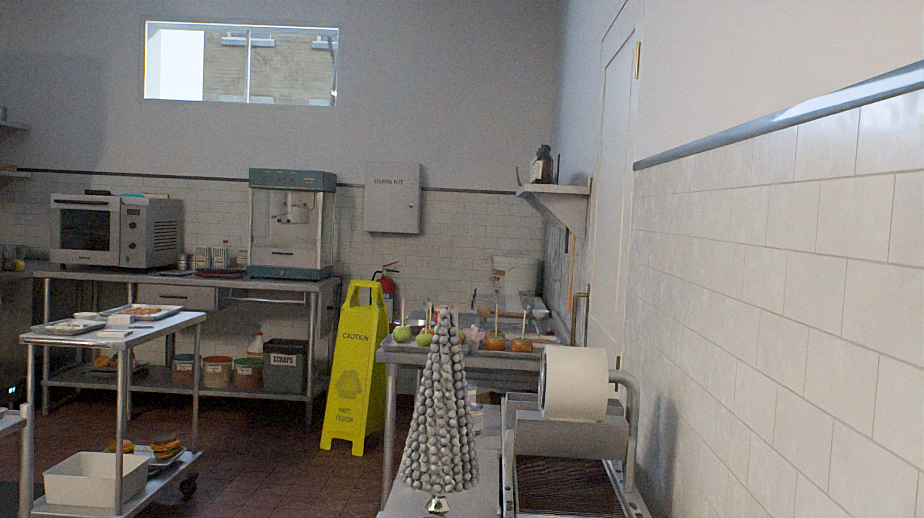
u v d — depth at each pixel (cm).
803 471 81.6
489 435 171.9
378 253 536.3
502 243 531.7
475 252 533.0
